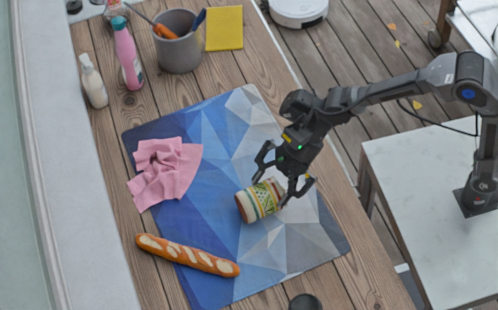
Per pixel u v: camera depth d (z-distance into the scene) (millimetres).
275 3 3040
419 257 1376
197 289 1357
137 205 1468
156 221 1446
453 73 1112
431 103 2805
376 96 1205
